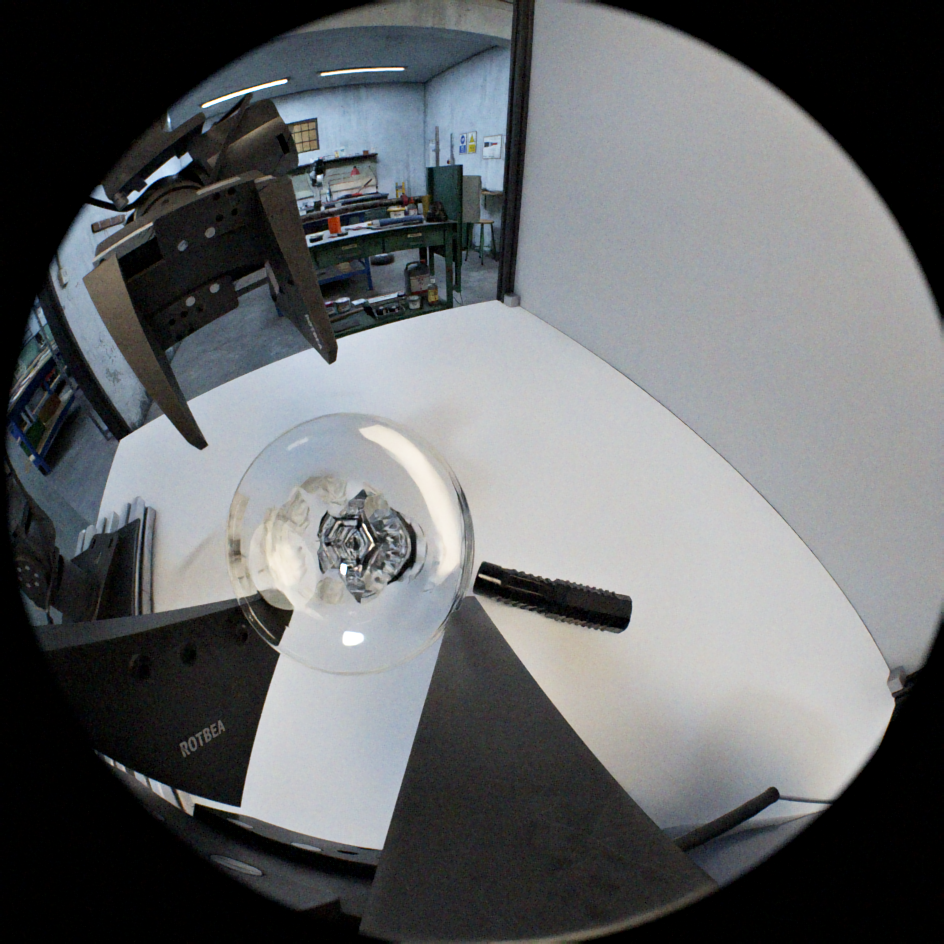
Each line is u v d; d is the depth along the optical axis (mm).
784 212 188
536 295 639
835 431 245
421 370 512
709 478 387
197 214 80
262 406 452
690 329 383
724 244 278
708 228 283
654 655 247
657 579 297
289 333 2358
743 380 342
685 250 329
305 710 205
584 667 244
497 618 274
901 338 129
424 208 1720
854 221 118
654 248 367
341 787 166
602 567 307
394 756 191
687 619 268
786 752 156
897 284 107
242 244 114
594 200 402
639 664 243
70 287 664
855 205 105
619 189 355
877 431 191
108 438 1507
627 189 344
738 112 144
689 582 293
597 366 545
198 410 450
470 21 899
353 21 627
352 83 2367
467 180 1539
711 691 218
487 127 2564
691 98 174
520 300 693
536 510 349
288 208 106
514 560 311
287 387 484
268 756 171
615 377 526
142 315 88
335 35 734
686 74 148
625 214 373
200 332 2600
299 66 1348
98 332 1066
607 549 320
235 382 501
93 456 1402
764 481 361
